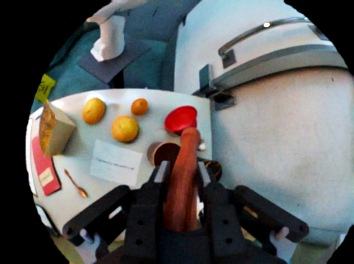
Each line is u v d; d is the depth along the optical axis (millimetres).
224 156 464
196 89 444
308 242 106
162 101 300
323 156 138
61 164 120
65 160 132
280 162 258
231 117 408
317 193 144
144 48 350
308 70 118
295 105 195
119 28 122
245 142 366
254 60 194
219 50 222
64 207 100
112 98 212
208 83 336
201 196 77
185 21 456
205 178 77
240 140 385
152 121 289
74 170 154
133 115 256
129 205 51
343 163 73
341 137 79
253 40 168
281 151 254
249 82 308
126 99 237
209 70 327
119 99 225
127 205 50
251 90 310
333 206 77
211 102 497
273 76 227
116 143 235
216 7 181
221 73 307
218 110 464
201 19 307
